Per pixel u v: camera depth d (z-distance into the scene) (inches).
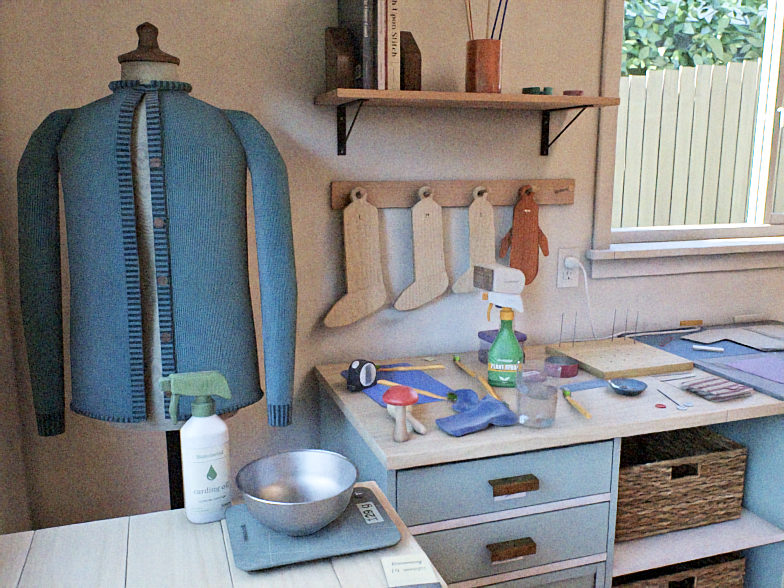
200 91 65.52
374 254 71.45
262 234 53.85
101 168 48.76
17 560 36.34
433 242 73.26
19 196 51.66
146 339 51.88
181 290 50.76
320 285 72.56
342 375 69.91
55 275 53.04
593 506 59.12
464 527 55.50
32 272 52.08
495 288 69.95
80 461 68.17
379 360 75.10
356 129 70.79
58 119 51.21
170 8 63.45
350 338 74.65
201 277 51.31
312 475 40.90
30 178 51.14
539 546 58.09
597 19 76.98
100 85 62.80
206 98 65.79
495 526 56.34
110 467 69.18
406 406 57.34
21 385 65.25
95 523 40.02
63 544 37.84
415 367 69.96
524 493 56.59
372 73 61.91
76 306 52.26
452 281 77.20
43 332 52.87
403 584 34.08
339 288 73.26
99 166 48.75
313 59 68.22
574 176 79.62
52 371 53.51
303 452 41.06
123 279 50.13
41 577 34.87
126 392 51.23
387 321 75.63
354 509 40.16
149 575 35.04
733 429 72.80
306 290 72.18
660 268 85.10
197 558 36.52
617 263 83.01
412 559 36.19
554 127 77.71
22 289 52.53
